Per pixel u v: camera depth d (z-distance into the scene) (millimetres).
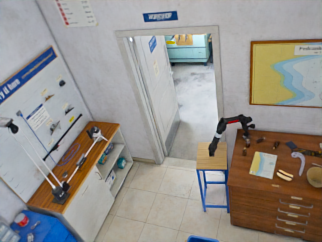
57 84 3108
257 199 2578
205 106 4919
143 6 2447
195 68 6010
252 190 2507
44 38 2927
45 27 2928
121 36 2726
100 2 2558
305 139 2766
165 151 4080
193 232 3172
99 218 3320
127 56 2881
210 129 4437
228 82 2706
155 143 3784
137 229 3337
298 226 2665
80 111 3524
